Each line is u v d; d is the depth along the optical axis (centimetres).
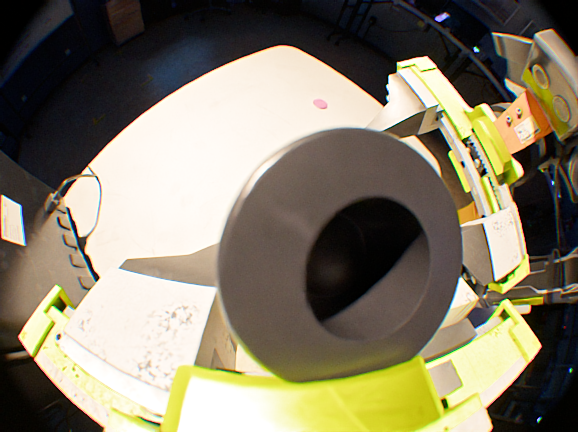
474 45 72.4
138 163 30.6
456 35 84.2
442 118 10.4
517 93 5.4
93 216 25.7
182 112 35.4
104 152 29.4
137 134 32.1
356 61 159.0
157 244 27.8
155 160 31.5
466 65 90.7
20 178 7.9
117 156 29.9
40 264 9.1
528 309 28.8
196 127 34.9
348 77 144.5
